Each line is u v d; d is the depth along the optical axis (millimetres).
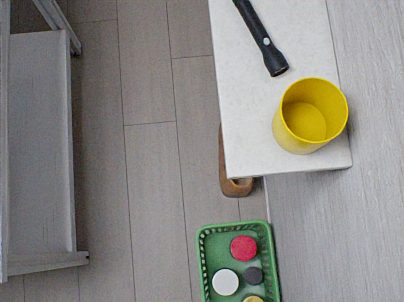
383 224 606
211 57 1774
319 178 909
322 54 735
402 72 511
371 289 670
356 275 734
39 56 1528
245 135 710
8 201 965
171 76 1760
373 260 653
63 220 1427
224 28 744
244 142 708
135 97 1744
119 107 1737
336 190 803
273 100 721
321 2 752
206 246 1639
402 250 553
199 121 1727
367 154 642
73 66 1768
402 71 511
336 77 728
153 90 1749
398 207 555
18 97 1501
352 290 760
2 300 1606
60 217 1429
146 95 1746
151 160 1699
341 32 699
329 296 908
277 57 701
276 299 1450
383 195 598
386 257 605
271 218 1570
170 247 1641
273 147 707
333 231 843
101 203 1670
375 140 609
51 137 1476
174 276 1622
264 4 751
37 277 1621
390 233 586
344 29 685
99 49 1781
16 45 1536
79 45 1742
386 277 610
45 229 1422
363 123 646
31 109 1494
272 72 704
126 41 1787
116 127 1723
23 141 1474
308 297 1100
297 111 711
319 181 911
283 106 713
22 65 1522
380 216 614
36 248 1411
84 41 1787
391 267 591
